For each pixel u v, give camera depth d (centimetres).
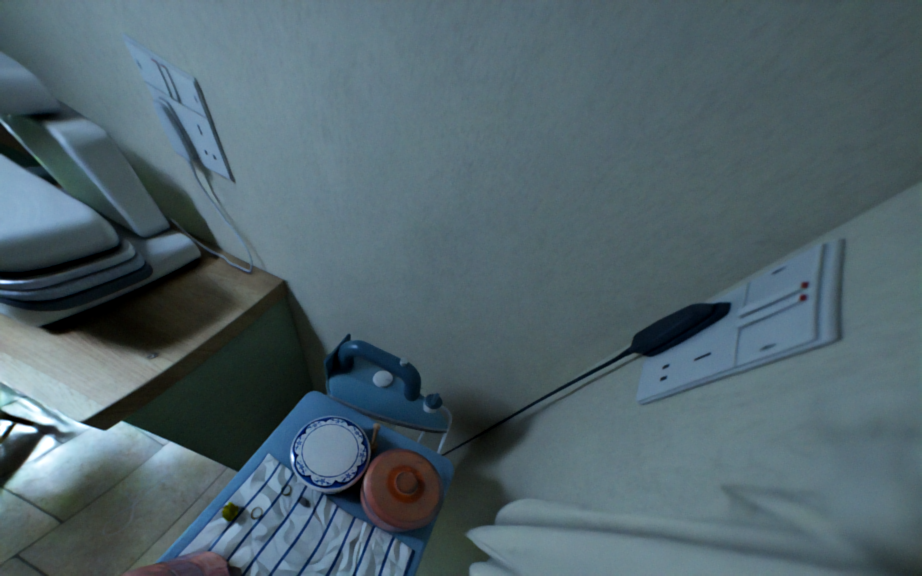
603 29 26.6
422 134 33.9
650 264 33.3
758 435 22.4
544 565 17.4
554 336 42.6
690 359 29.2
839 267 26.6
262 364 76.1
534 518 23.0
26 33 61.3
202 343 54.3
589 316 38.8
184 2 41.2
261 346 71.9
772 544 12.2
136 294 61.0
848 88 25.9
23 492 126.2
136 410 49.8
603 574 14.2
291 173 45.7
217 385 64.7
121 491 125.2
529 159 31.3
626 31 26.4
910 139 26.7
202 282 64.5
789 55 25.5
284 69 38.1
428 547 69.8
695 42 25.9
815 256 27.9
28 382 47.9
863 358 21.9
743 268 32.0
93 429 141.9
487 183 33.7
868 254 26.2
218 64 42.7
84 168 54.1
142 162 66.0
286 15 35.4
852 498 8.9
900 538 8.8
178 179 62.7
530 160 31.3
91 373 49.3
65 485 127.3
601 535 15.2
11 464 132.7
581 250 34.2
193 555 31.0
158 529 116.4
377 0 31.0
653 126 28.0
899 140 26.8
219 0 38.6
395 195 39.1
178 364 52.0
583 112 28.6
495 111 30.5
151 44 47.1
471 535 28.5
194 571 27.6
